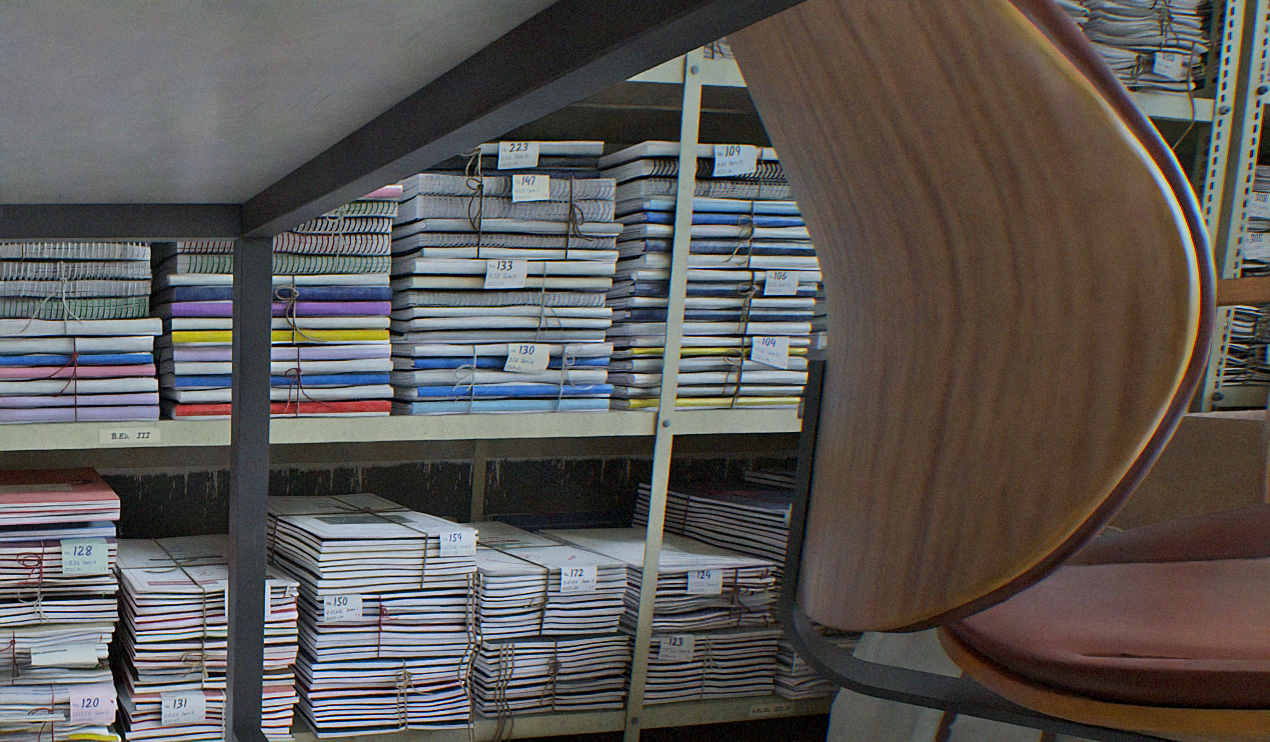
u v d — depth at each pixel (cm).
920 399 44.8
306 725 124.3
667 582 126.5
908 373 45.7
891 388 47.2
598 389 117.6
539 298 115.1
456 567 120.3
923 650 98.6
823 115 48.3
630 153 116.6
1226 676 36.1
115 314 111.1
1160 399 33.5
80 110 54.1
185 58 44.7
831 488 53.8
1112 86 34.5
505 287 113.9
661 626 126.6
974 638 49.5
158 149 64.7
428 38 41.8
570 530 152.7
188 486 166.0
